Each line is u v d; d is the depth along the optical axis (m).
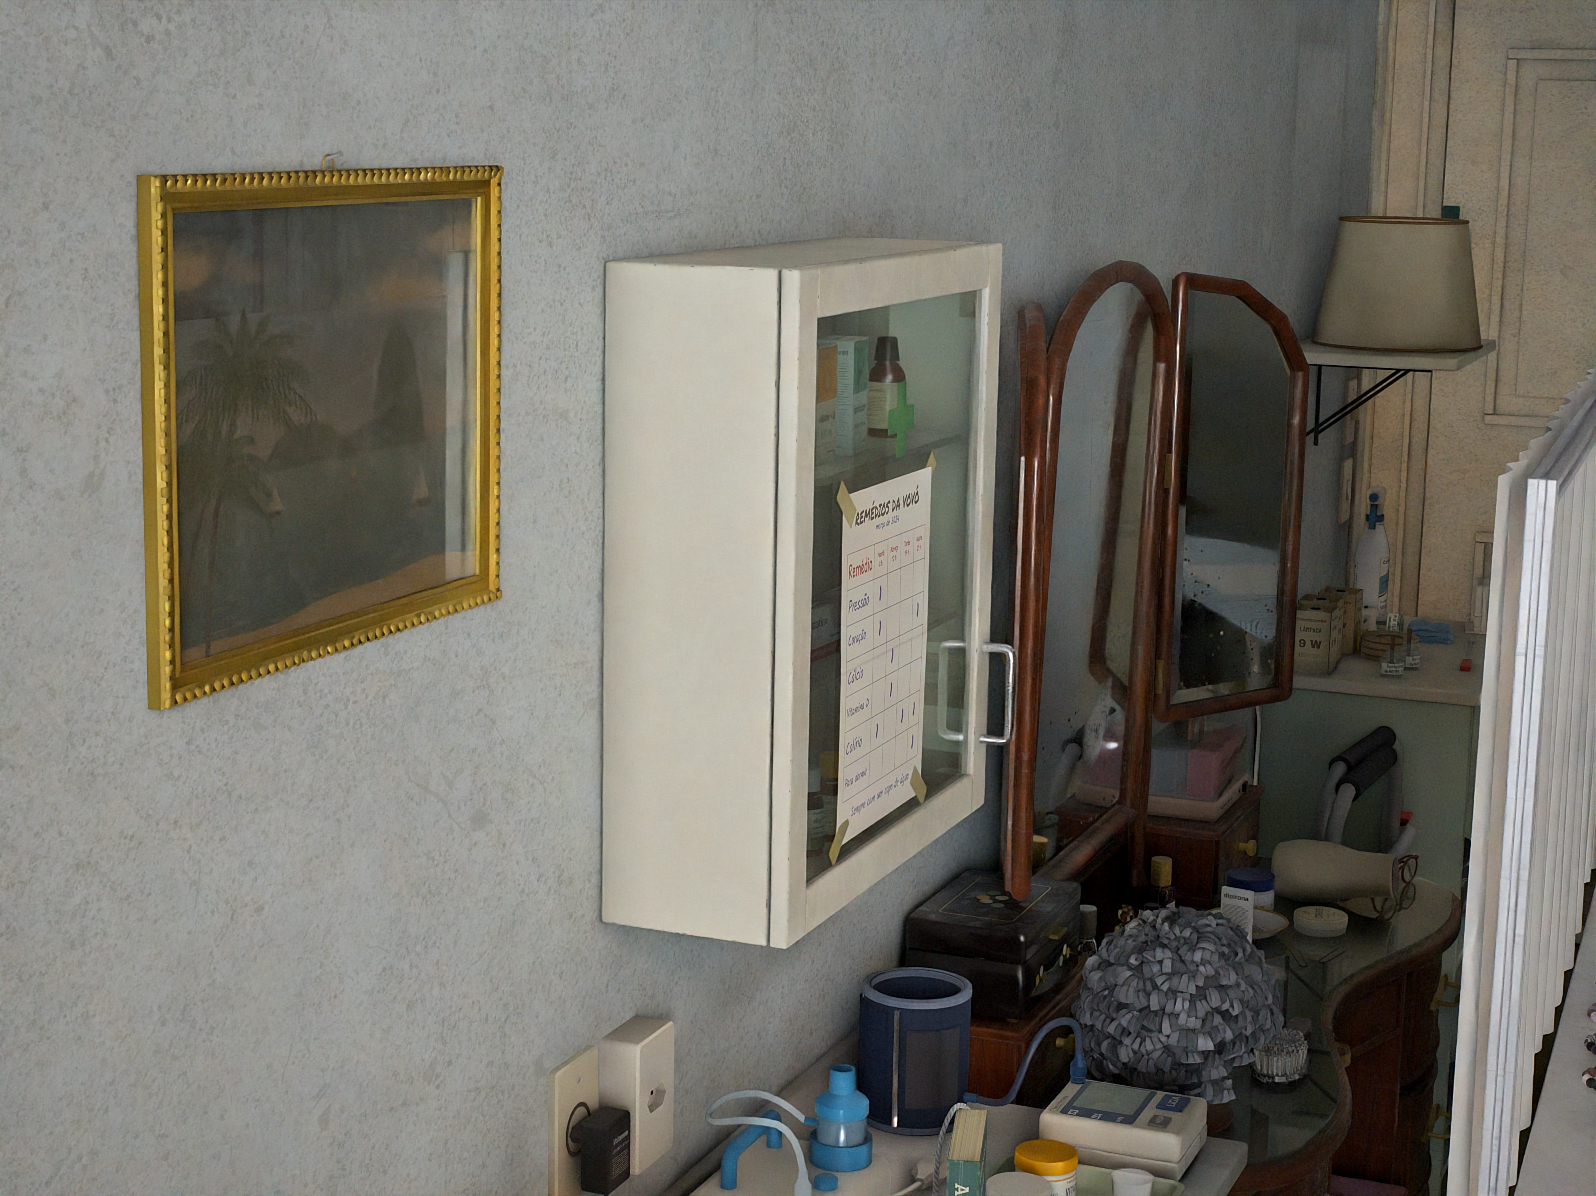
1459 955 4.507
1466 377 5.860
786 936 2.128
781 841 2.115
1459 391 5.871
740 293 2.052
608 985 2.221
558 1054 2.145
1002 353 3.057
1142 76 3.506
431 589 1.867
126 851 1.582
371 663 1.823
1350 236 4.434
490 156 1.914
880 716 2.296
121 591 1.555
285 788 1.736
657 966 2.310
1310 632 4.466
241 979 1.708
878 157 2.635
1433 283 4.378
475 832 1.982
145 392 1.552
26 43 1.435
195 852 1.648
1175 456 3.549
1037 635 2.741
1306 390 3.690
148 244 1.535
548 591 2.058
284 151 1.671
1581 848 2.996
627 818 2.165
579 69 2.030
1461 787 4.382
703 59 2.235
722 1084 2.470
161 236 1.534
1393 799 4.232
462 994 1.985
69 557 1.507
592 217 2.072
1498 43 5.720
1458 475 5.901
